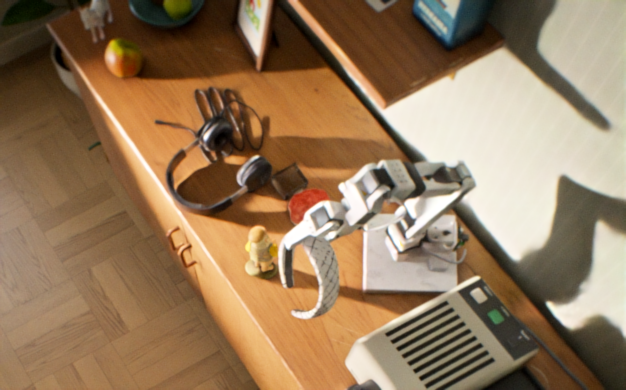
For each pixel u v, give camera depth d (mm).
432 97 1137
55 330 2073
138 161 1413
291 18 1428
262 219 1260
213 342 2026
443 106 1124
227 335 1742
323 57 1399
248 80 1350
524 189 1057
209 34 1388
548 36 845
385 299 1198
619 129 828
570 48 825
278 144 1303
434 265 1175
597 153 881
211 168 1299
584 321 1112
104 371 2024
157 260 2116
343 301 1203
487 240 1235
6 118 2308
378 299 1199
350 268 1220
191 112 1338
